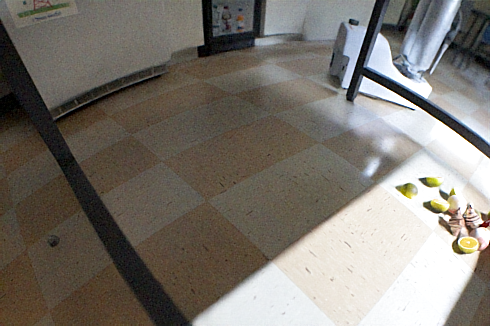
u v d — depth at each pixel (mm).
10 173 860
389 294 699
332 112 1118
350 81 1108
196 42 1239
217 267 701
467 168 1055
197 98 1107
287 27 1492
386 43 957
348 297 687
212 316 644
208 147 920
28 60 666
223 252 721
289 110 1088
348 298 685
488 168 1100
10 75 309
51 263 680
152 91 1149
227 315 647
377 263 740
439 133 1183
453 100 1536
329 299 681
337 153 956
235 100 1107
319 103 1152
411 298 698
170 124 991
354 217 809
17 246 700
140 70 1057
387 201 859
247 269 703
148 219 759
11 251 691
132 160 879
